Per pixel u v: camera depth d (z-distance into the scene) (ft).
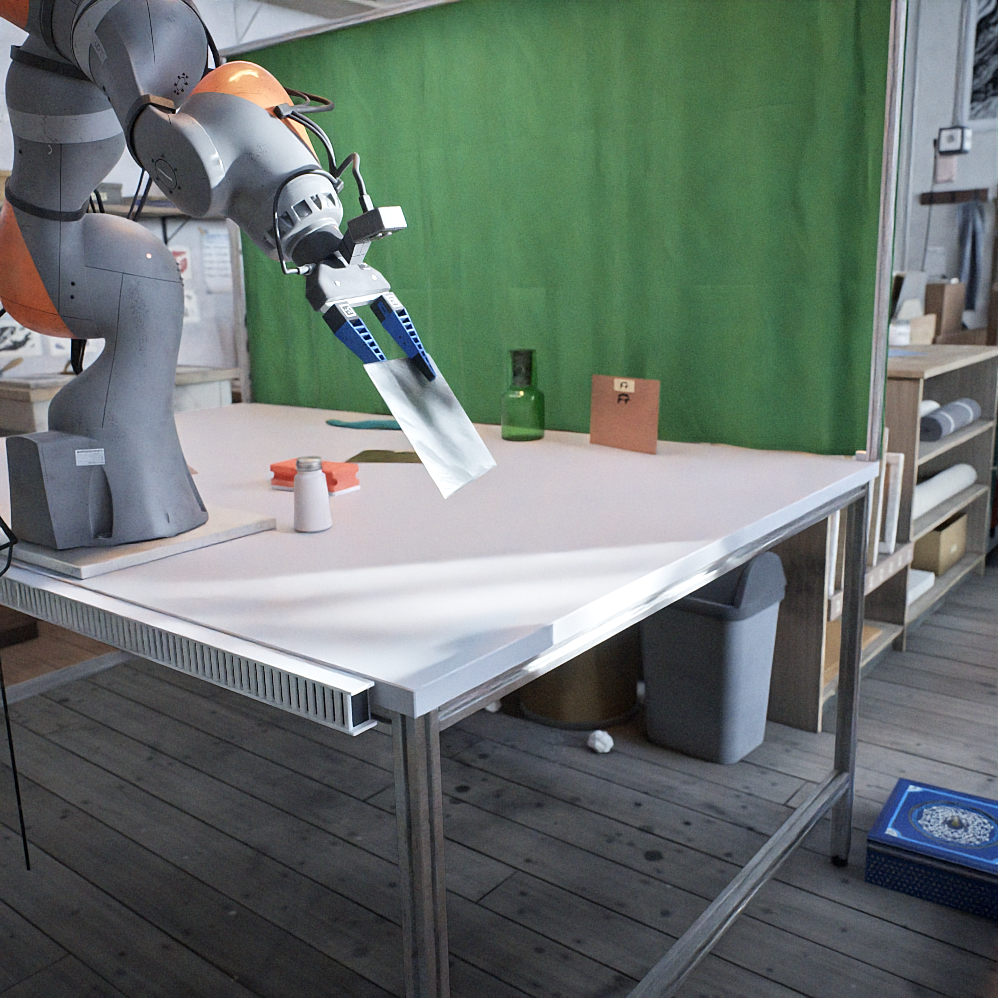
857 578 6.318
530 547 4.478
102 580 4.144
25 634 11.415
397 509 5.269
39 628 11.872
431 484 5.876
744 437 6.799
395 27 7.999
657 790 7.831
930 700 9.321
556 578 4.016
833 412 6.396
